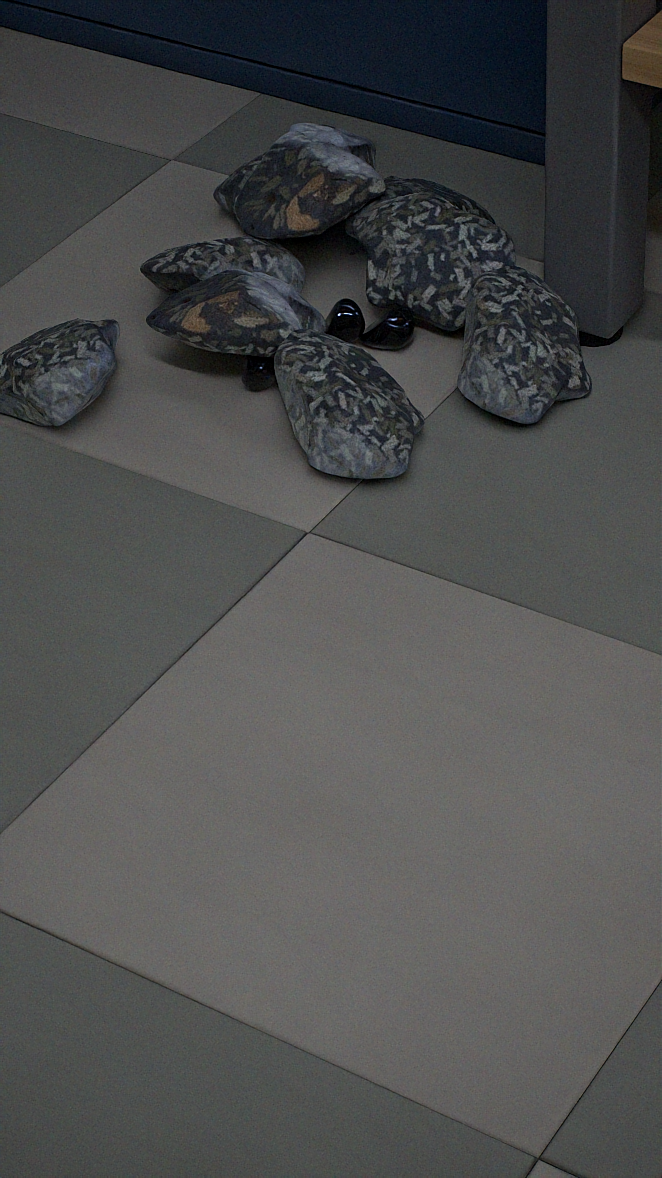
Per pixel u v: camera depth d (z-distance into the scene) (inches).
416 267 56.41
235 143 65.17
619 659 47.83
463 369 54.26
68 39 70.10
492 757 45.76
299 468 53.32
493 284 54.72
